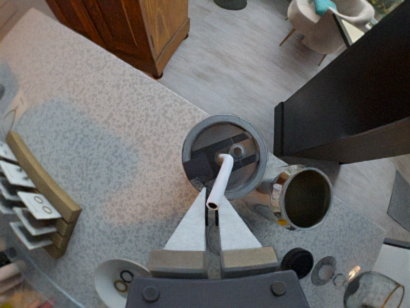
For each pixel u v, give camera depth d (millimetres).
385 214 1506
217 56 1297
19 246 114
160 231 209
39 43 182
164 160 230
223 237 82
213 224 230
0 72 135
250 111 1277
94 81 217
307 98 910
